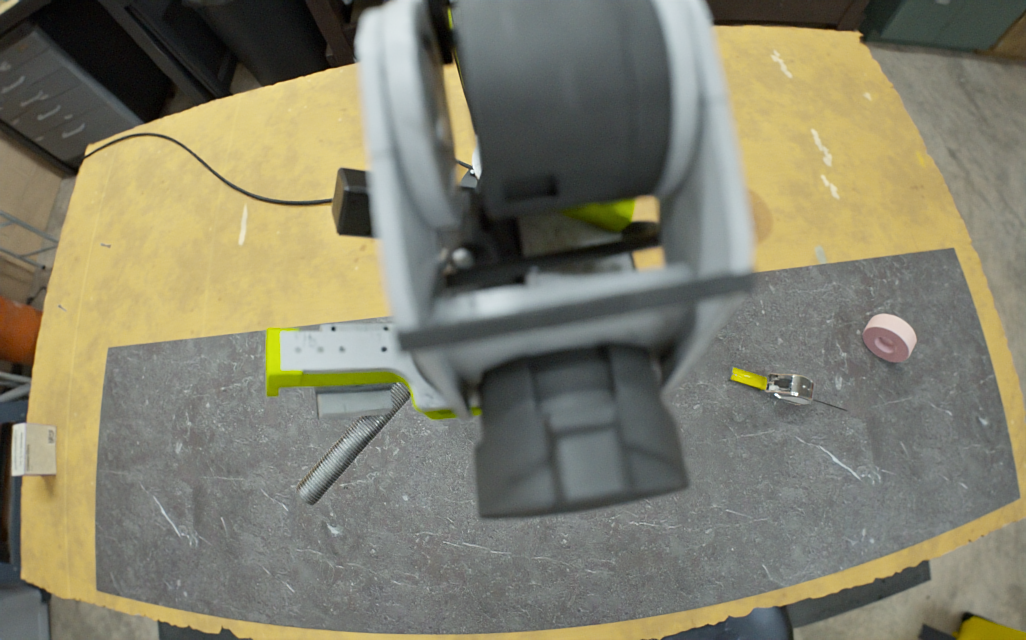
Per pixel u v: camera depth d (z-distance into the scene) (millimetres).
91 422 583
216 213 682
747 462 480
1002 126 1588
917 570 1069
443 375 101
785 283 545
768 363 515
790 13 1638
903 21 1581
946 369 476
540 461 97
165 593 485
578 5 73
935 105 1661
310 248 637
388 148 77
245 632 466
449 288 123
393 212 77
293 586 482
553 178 91
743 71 672
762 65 674
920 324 502
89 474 554
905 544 414
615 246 123
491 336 80
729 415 501
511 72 74
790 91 651
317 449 538
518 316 79
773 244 567
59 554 512
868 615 1060
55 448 572
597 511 483
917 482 437
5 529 1423
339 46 1714
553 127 78
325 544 498
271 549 499
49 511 538
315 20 1712
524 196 95
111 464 554
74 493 545
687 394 515
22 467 501
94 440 572
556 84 75
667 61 73
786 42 689
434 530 494
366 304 599
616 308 78
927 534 412
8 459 1543
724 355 525
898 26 1616
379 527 500
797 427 485
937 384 472
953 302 504
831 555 428
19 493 1173
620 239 123
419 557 485
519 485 98
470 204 137
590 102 76
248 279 633
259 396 569
